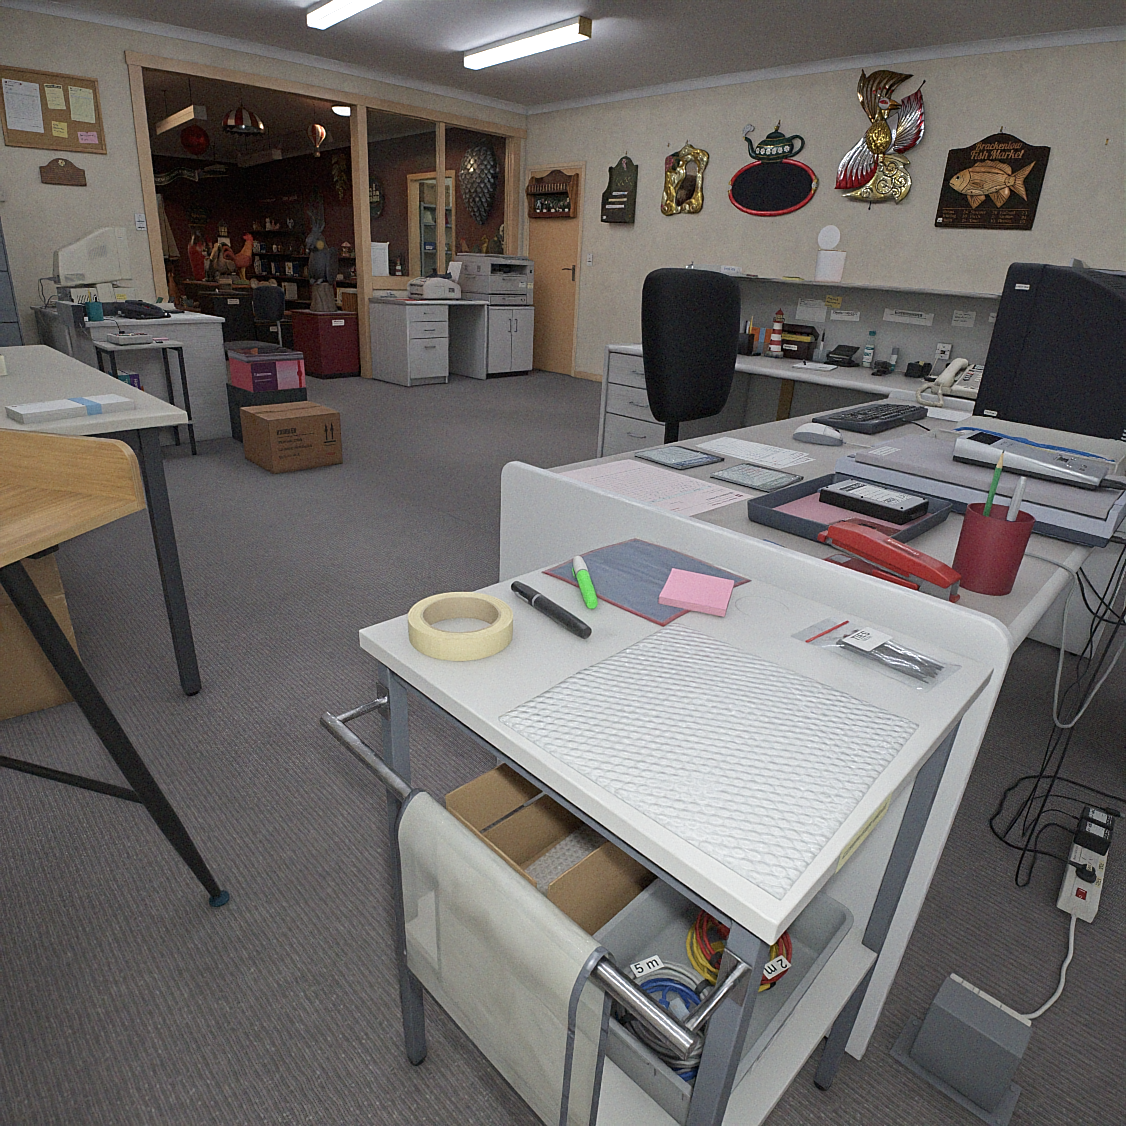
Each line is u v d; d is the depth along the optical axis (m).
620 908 0.867
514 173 7.188
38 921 1.152
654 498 1.184
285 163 10.760
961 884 1.336
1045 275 1.505
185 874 1.271
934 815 0.834
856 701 0.639
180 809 1.423
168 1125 0.883
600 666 0.676
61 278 4.248
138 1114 0.891
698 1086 0.521
